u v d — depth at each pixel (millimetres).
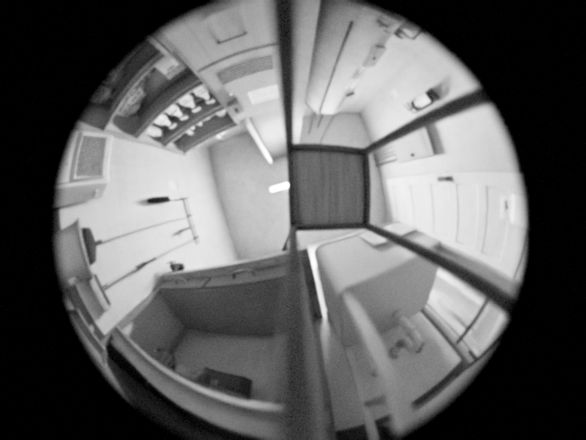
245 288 580
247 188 2133
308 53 267
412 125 188
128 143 412
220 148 1967
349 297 324
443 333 198
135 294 439
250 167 2056
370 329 202
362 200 556
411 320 465
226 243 2090
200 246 1429
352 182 540
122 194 455
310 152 515
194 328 700
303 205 565
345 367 395
